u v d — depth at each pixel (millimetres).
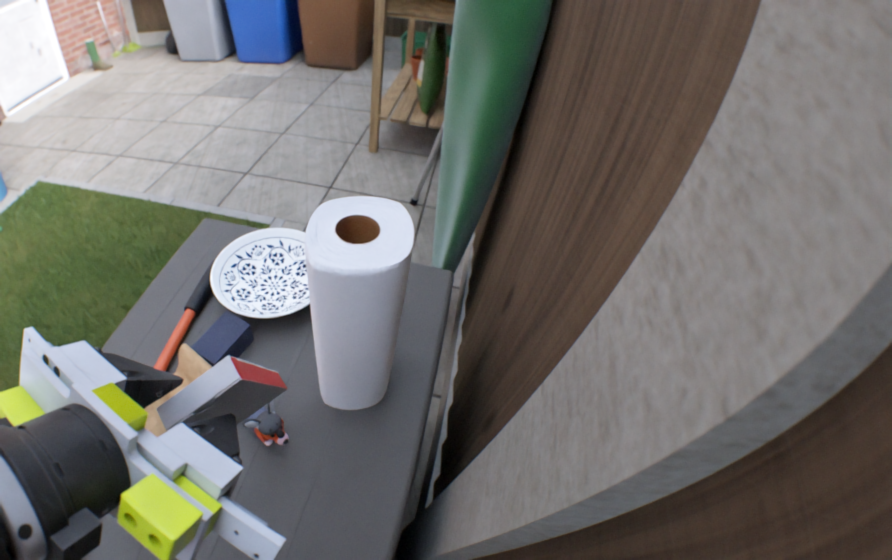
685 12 177
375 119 1951
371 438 499
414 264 716
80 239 1598
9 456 112
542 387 263
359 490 453
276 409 525
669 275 137
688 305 119
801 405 70
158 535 129
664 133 202
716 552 92
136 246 1584
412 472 471
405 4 1532
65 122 2553
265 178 1921
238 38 3010
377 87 1820
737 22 123
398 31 3280
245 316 632
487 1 586
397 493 450
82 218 1723
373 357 427
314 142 2172
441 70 1821
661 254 146
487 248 992
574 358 220
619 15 283
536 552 243
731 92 100
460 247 979
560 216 429
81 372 188
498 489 289
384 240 346
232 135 2247
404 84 2267
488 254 923
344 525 423
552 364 349
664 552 121
